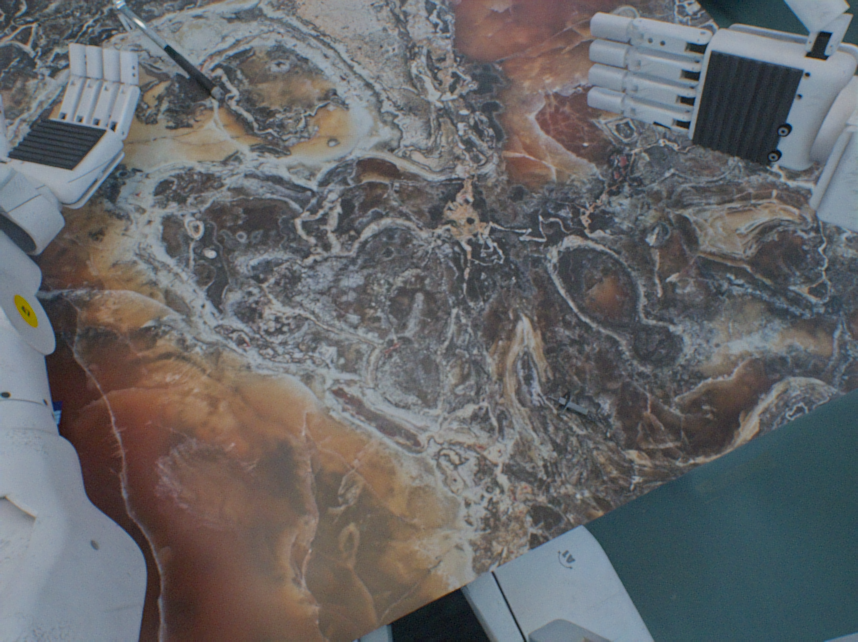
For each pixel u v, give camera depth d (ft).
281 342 1.882
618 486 1.697
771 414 1.780
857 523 3.972
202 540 1.645
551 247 2.017
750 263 1.987
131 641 1.145
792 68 1.201
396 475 1.713
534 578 2.699
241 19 2.463
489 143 2.198
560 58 2.367
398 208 2.084
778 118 1.282
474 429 1.765
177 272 1.985
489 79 2.324
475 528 1.653
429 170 2.150
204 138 2.213
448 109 2.265
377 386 1.821
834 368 1.837
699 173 2.137
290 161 2.169
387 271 1.983
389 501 1.684
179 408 1.797
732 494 4.049
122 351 1.872
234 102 2.283
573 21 2.448
